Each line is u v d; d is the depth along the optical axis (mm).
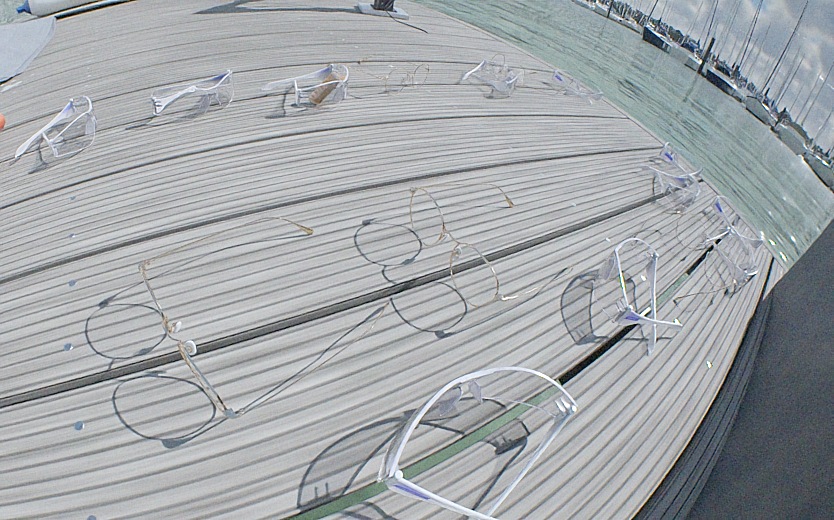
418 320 262
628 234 329
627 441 186
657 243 321
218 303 273
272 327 267
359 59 626
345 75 457
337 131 432
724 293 267
